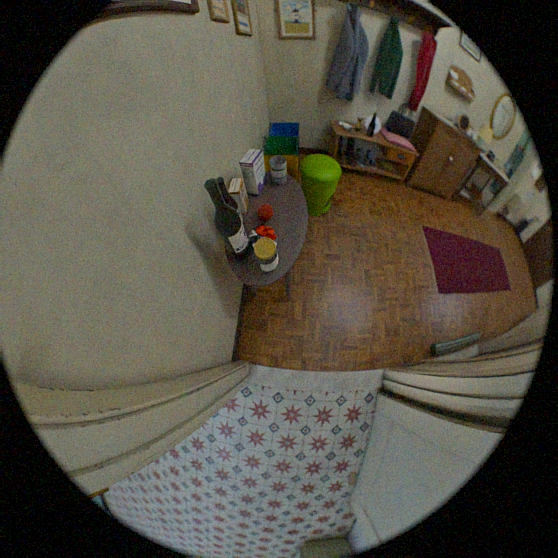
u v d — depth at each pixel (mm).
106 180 171
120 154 185
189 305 470
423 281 979
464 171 860
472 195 1093
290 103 1230
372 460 444
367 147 1453
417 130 990
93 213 159
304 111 1282
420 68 459
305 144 1617
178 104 287
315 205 1208
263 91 1062
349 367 838
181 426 225
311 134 1496
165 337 352
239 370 696
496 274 774
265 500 440
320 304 1029
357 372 813
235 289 906
